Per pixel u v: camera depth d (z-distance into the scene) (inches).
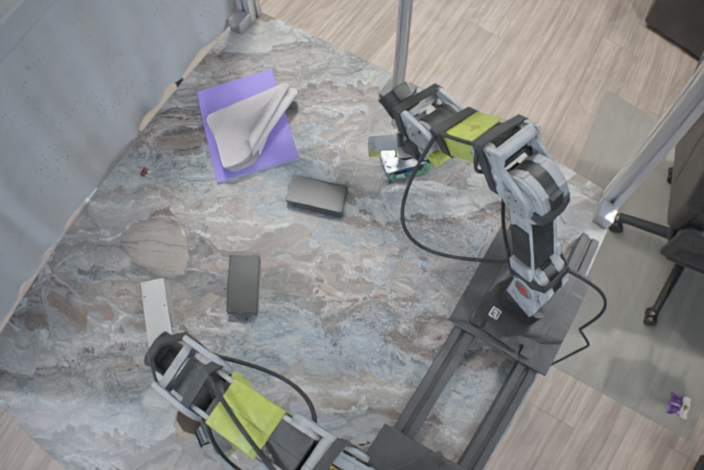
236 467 30.87
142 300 43.50
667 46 89.98
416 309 43.01
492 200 45.93
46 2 7.68
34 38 32.47
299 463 24.29
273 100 46.40
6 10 7.11
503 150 29.13
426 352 41.88
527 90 86.21
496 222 45.28
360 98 49.37
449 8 92.06
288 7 92.55
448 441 39.55
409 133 36.52
